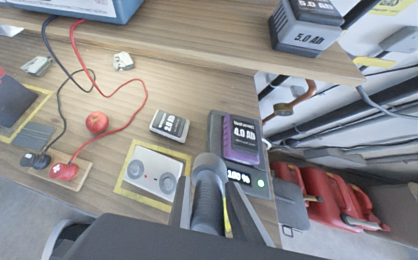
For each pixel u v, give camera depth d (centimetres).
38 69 54.6
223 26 29.9
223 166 12.1
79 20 30.4
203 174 11.2
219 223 7.5
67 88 52.8
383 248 86.1
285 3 25.5
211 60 25.8
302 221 66.4
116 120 45.0
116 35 28.2
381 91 47.0
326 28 20.3
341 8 34.3
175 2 37.0
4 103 40.9
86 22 31.3
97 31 29.1
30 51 66.0
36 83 54.4
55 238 76.8
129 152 39.1
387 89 45.7
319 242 87.8
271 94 64.6
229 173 31.9
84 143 37.7
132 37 27.8
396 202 78.4
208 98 49.7
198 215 7.9
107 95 50.8
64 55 64.1
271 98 66.8
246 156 31.0
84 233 5.2
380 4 31.6
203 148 39.8
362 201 87.1
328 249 86.0
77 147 40.2
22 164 30.5
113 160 38.1
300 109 67.5
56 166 30.2
